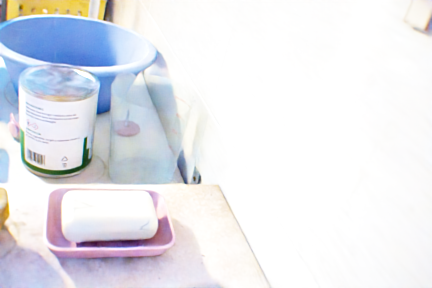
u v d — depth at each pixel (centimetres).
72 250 31.8
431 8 20.6
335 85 29.6
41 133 48.6
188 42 63.5
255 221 40.6
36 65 52.1
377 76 25.5
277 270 36.2
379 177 25.1
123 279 33.2
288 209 35.1
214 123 51.9
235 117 46.0
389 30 24.5
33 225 35.4
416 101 22.5
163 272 35.1
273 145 37.9
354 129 27.6
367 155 26.3
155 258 36.3
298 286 32.9
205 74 55.7
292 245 34.3
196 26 60.2
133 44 81.9
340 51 29.1
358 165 27.1
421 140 22.0
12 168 52.0
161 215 40.0
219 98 50.6
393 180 24.0
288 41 35.9
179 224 41.3
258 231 40.0
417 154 22.3
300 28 34.2
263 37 40.4
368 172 26.1
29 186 39.8
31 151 50.5
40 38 78.8
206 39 55.9
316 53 31.9
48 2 148.1
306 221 32.5
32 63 57.0
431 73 21.4
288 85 35.8
